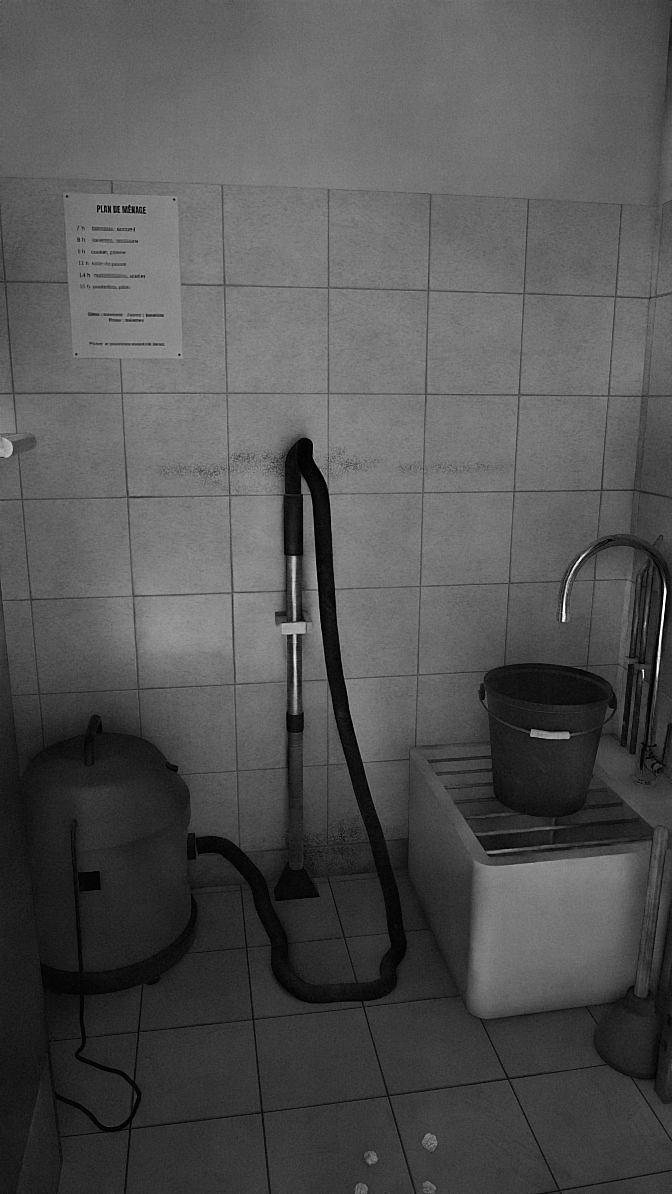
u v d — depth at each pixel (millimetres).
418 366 1650
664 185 1624
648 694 1626
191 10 1436
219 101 1479
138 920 1444
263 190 1525
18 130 1437
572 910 1412
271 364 1602
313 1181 1137
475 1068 1339
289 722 1707
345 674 1781
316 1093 1289
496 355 1671
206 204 1514
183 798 1524
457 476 1717
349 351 1621
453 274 1618
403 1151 1188
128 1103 1266
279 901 1795
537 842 1919
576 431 1737
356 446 1668
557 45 1550
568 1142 1198
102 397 1565
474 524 1749
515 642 1830
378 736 1829
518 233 1620
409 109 1535
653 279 1675
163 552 1654
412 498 1713
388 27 1495
